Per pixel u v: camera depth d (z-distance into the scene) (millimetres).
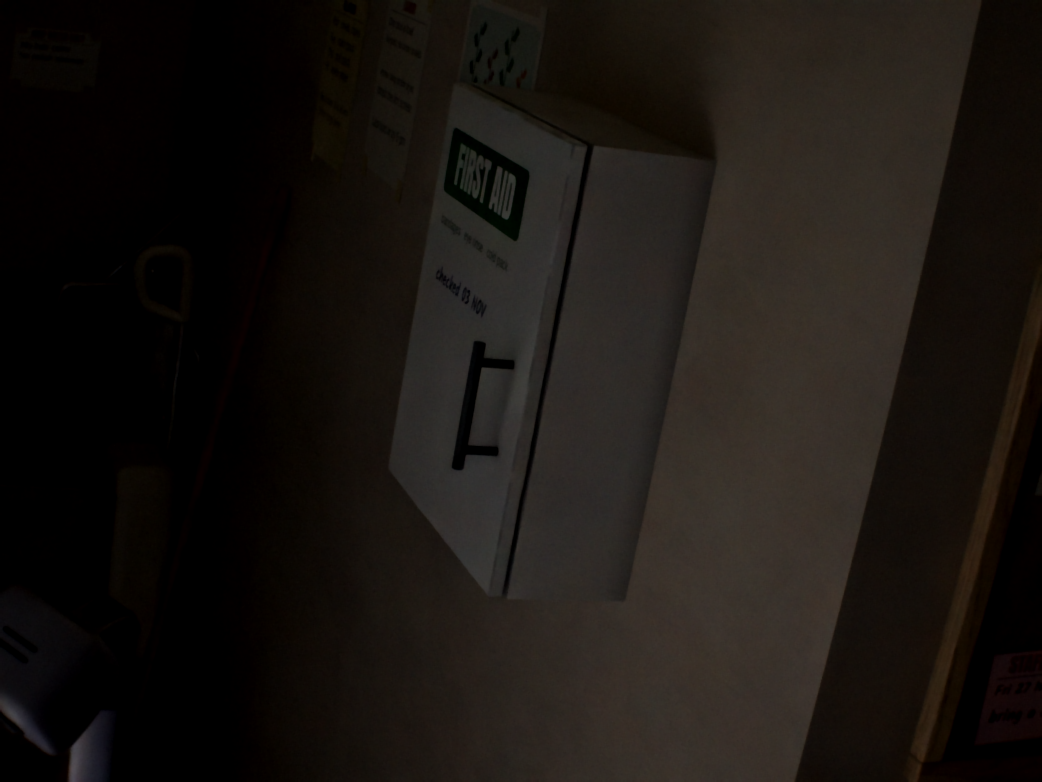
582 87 2026
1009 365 1453
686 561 1723
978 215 1396
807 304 1549
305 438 2981
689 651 1704
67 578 3940
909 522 1467
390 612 2521
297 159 3156
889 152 1445
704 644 1678
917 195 1404
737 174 1679
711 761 1648
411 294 2527
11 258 4165
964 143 1371
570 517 1784
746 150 1666
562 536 1788
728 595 1642
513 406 1753
